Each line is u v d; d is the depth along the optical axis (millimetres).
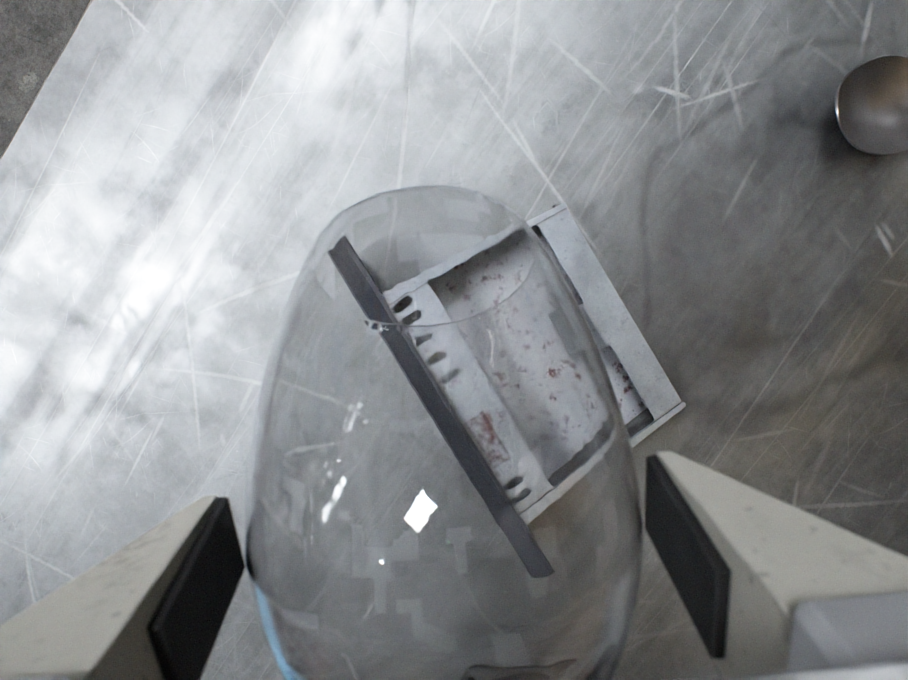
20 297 321
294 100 303
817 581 79
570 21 293
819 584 79
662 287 309
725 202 302
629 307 311
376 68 299
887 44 290
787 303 308
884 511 321
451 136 302
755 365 313
